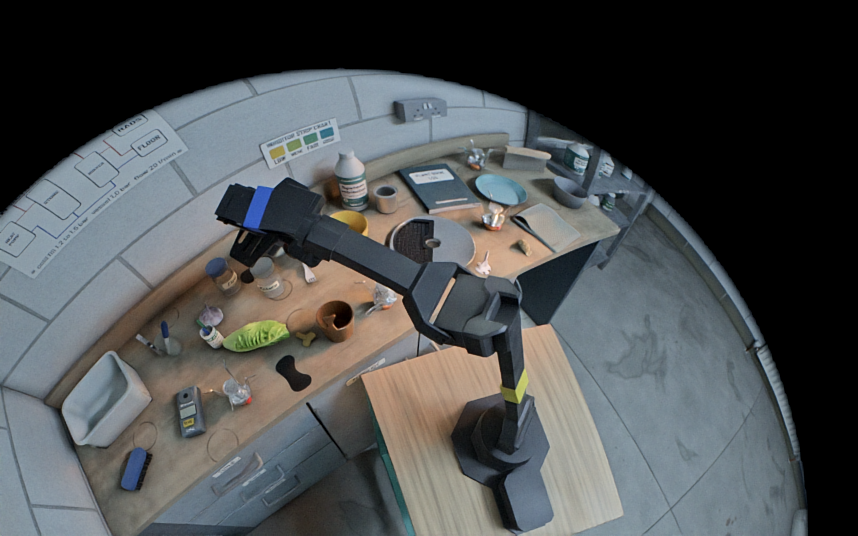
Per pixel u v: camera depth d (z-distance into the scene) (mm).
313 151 603
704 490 1397
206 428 824
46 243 444
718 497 1378
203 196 602
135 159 389
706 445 1387
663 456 1443
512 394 491
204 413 825
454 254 720
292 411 818
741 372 1282
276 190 311
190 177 528
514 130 605
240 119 414
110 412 757
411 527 1508
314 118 486
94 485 877
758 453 1287
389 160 696
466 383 765
